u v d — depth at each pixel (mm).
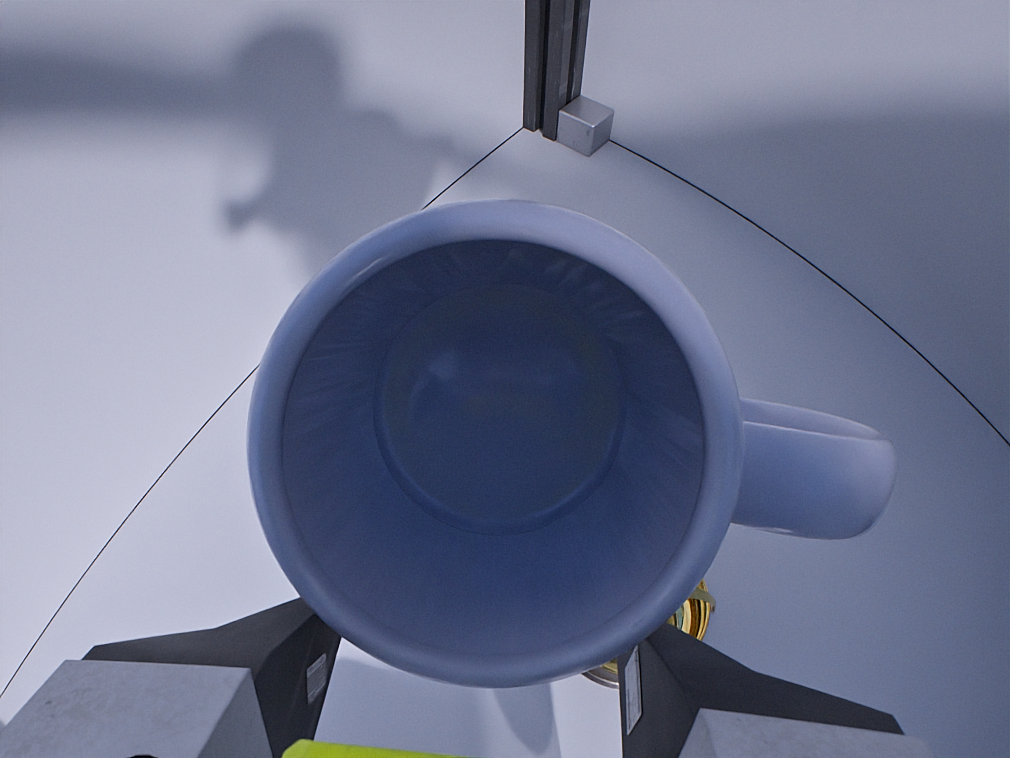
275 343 77
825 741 63
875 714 69
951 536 315
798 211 293
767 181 290
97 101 187
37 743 78
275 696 97
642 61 265
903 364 313
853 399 329
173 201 266
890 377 317
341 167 317
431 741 425
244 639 99
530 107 346
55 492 394
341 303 77
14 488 361
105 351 328
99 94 184
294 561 104
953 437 307
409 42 247
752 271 339
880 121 189
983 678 314
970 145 159
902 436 320
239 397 450
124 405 379
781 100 225
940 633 323
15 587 436
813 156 245
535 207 56
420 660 112
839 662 348
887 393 320
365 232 389
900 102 170
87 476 407
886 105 178
